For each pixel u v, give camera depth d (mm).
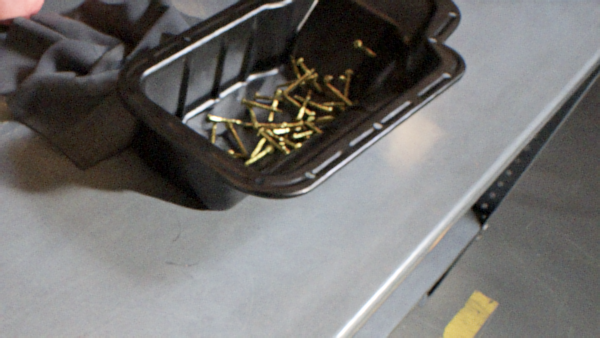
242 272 572
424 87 595
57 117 664
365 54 683
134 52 676
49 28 723
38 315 533
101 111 646
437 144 685
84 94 641
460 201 640
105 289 552
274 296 560
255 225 604
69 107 659
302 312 553
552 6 852
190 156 543
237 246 589
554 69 774
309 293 565
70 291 549
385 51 670
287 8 666
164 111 564
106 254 573
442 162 670
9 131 652
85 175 625
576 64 783
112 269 565
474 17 825
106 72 648
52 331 526
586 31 825
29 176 620
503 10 839
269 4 656
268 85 708
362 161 662
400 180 651
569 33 819
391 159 667
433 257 1182
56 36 700
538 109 729
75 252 572
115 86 586
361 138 557
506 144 692
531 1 856
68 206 602
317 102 697
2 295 542
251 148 655
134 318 538
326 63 704
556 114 1082
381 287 574
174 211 607
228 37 641
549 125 1098
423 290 1138
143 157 629
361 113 619
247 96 697
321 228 608
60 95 647
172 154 595
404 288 1137
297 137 659
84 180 621
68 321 532
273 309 553
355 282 575
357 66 688
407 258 594
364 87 684
